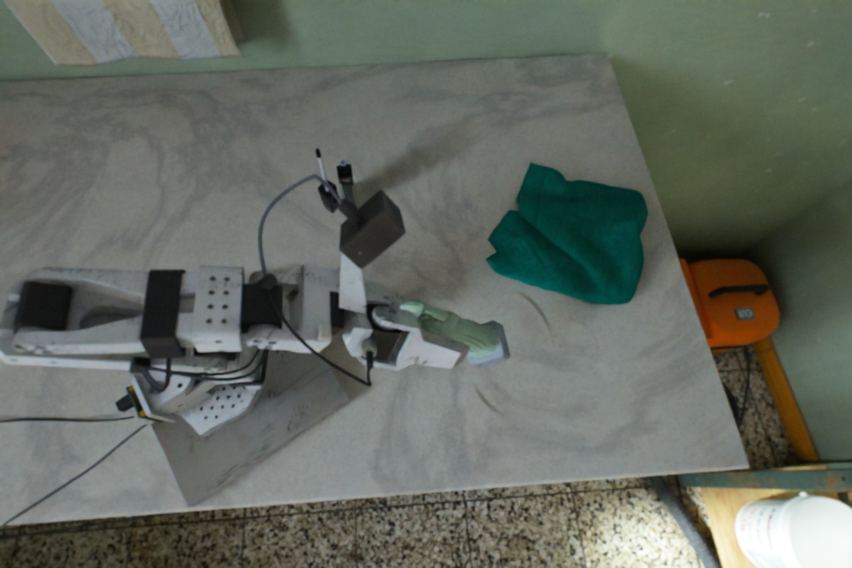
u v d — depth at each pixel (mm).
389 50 680
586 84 679
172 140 634
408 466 466
